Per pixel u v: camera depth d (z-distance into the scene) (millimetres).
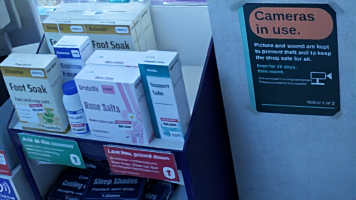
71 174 1627
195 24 1537
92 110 1325
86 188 1520
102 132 1348
